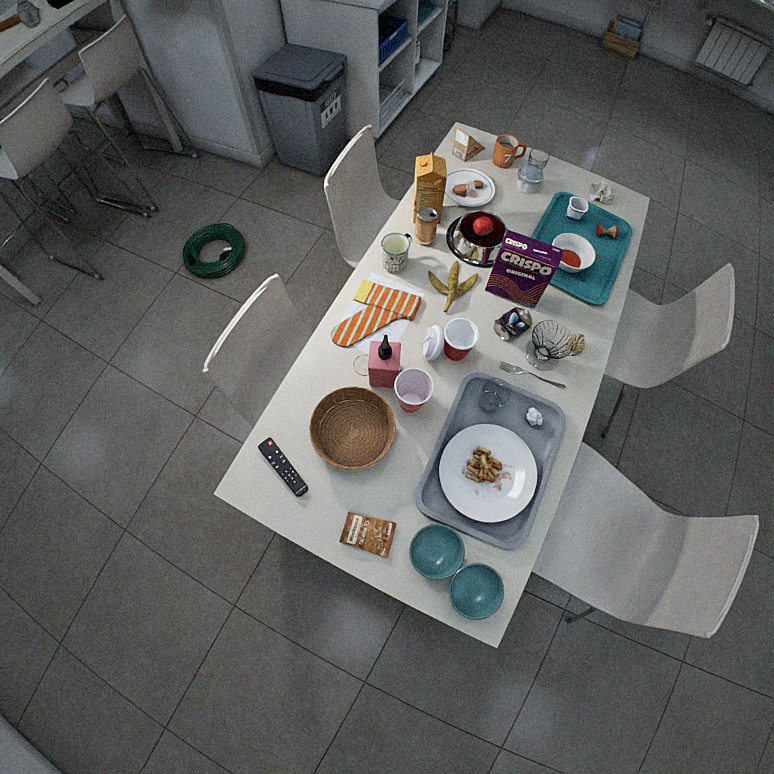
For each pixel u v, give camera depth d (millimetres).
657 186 2433
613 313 1262
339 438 1144
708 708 1417
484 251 1298
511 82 2827
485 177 1451
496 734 1453
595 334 1237
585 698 1482
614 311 1264
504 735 1450
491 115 2676
